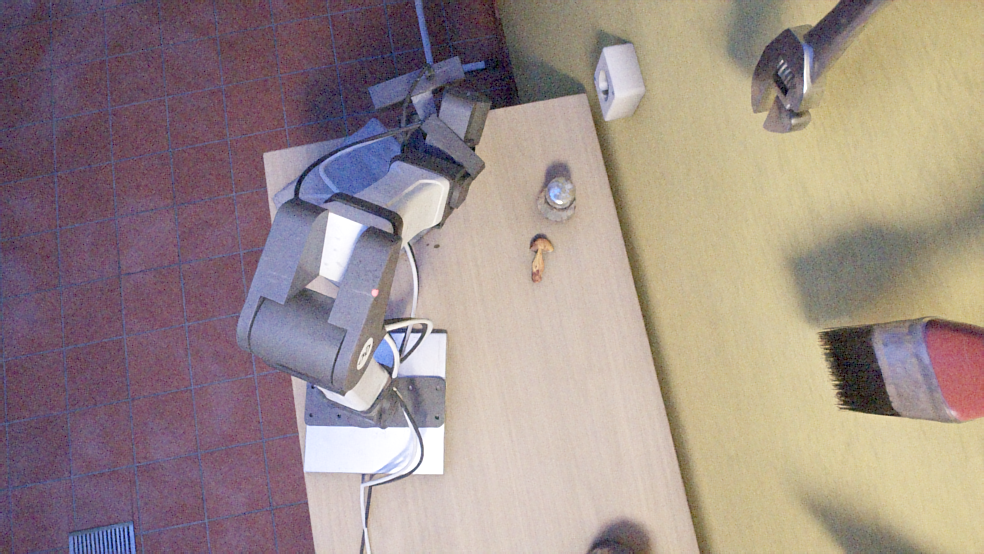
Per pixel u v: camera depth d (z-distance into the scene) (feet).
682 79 1.825
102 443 5.265
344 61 5.995
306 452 2.478
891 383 0.911
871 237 1.106
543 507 2.483
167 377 5.379
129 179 5.759
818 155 1.220
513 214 2.736
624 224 2.816
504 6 5.377
